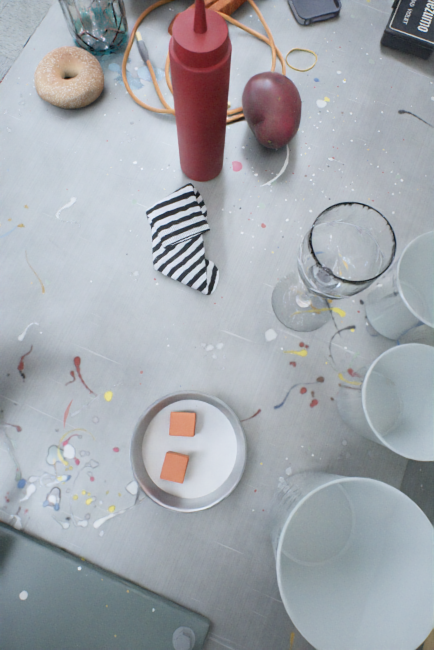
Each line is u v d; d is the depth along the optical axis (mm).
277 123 446
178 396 405
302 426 426
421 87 528
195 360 439
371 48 540
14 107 505
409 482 401
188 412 423
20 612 370
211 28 322
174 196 470
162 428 418
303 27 545
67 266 460
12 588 375
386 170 499
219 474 410
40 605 372
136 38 534
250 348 444
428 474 375
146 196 482
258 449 420
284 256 469
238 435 404
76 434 419
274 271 465
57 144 495
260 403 431
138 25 536
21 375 430
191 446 415
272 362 441
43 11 1624
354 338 450
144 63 525
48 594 374
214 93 357
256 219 479
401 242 477
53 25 535
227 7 526
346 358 444
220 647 379
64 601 373
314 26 546
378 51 539
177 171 491
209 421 421
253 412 428
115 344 441
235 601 388
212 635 381
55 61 494
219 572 393
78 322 445
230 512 406
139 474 387
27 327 442
